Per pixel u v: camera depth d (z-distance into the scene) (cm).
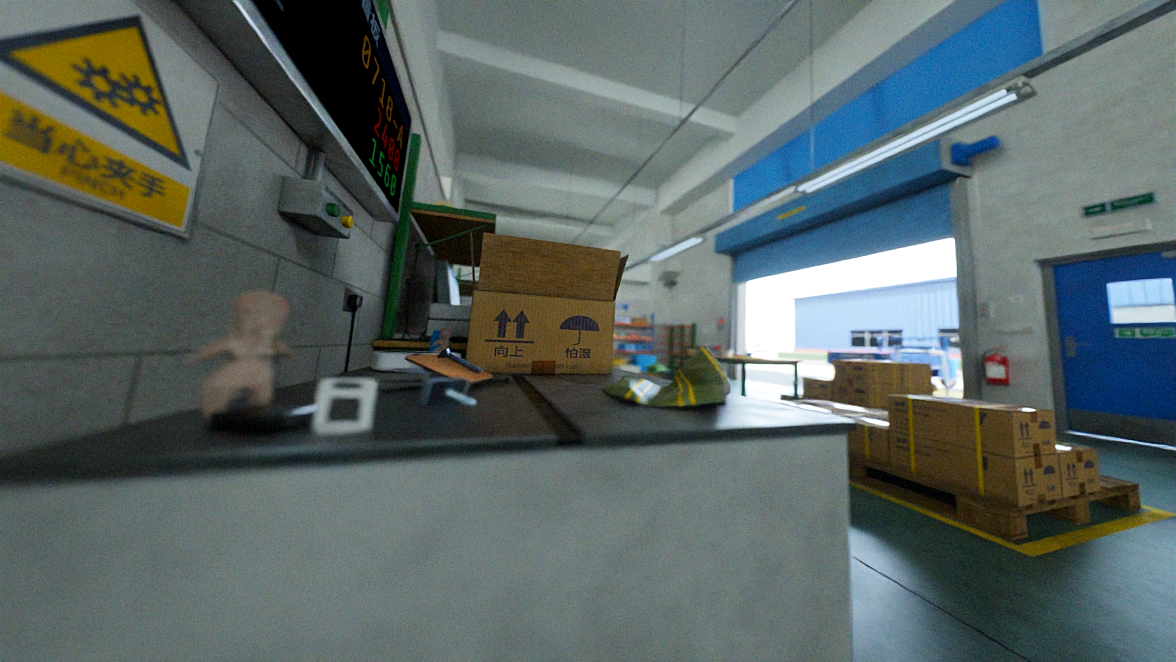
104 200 29.4
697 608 26.2
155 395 36.5
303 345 65.4
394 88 82.8
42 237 26.0
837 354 638.7
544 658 22.4
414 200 139.7
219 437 20.4
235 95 42.9
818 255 516.1
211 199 40.9
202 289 41.0
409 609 20.3
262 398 25.3
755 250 649.8
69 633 16.0
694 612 26.1
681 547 26.2
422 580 20.7
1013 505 120.5
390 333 109.1
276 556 18.6
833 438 32.1
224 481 18.2
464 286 274.5
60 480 16.5
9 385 25.1
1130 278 280.1
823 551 30.5
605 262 72.0
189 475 17.9
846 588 30.9
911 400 151.8
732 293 687.5
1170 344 260.9
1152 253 271.9
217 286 43.2
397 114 87.1
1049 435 130.0
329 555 19.4
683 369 42.9
